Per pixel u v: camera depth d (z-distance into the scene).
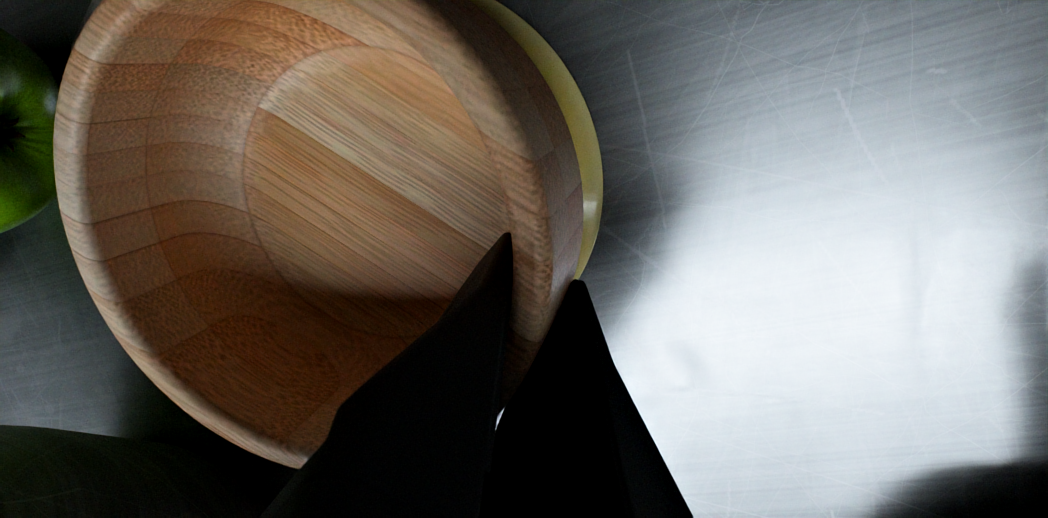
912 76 0.143
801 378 0.174
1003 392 0.161
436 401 0.080
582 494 0.100
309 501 0.060
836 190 0.156
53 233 0.234
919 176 0.150
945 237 0.153
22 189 0.186
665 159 0.165
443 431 0.076
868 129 0.149
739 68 0.152
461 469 0.074
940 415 0.167
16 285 0.249
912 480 0.176
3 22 0.208
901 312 0.161
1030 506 0.169
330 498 0.060
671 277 0.175
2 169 0.180
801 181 0.157
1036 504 0.168
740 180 0.161
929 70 0.142
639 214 0.171
